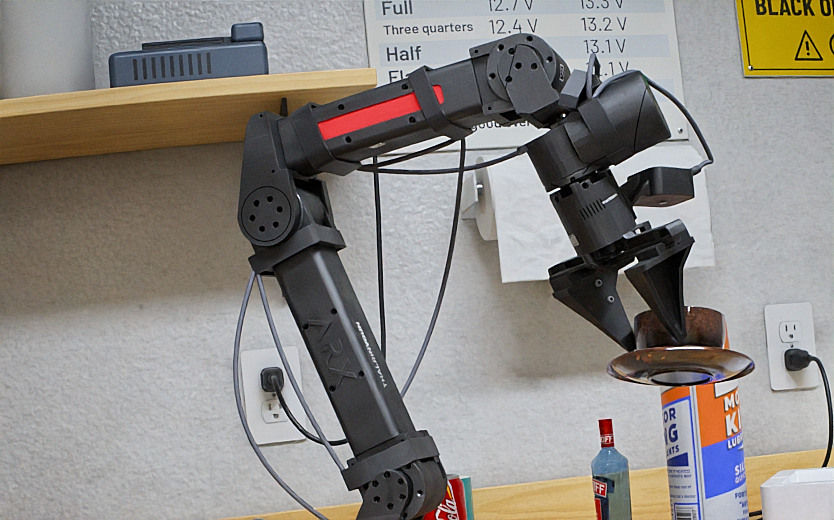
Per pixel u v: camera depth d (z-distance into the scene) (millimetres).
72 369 1475
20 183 1441
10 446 1465
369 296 1547
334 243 1083
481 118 1033
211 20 1474
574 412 1617
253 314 1517
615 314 1086
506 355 1591
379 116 1031
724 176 1636
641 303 1625
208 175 1491
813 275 1675
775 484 1197
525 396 1601
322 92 1297
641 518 1626
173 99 1247
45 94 1277
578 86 974
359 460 1077
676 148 1509
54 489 1481
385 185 1539
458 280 1570
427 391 1573
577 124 981
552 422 1611
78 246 1464
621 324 1087
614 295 1088
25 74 1272
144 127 1348
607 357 1620
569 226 1020
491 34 1548
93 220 1465
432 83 1014
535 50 987
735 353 1017
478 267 1574
